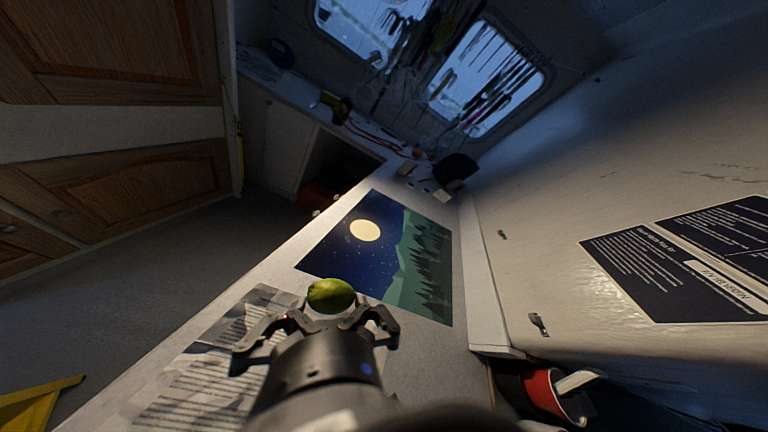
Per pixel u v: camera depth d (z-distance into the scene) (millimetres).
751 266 237
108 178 615
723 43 495
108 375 600
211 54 590
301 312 207
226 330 252
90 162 548
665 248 308
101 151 564
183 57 545
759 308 214
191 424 192
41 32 358
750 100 361
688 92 474
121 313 695
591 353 301
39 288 643
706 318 235
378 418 68
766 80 364
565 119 848
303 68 1252
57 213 565
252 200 1306
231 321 260
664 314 262
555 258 437
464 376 381
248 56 992
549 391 331
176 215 990
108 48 431
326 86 1307
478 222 782
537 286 424
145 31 456
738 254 250
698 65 507
